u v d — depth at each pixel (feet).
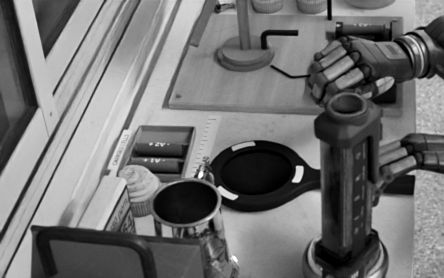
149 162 3.952
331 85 3.558
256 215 3.673
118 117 4.373
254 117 4.269
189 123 4.286
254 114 4.289
